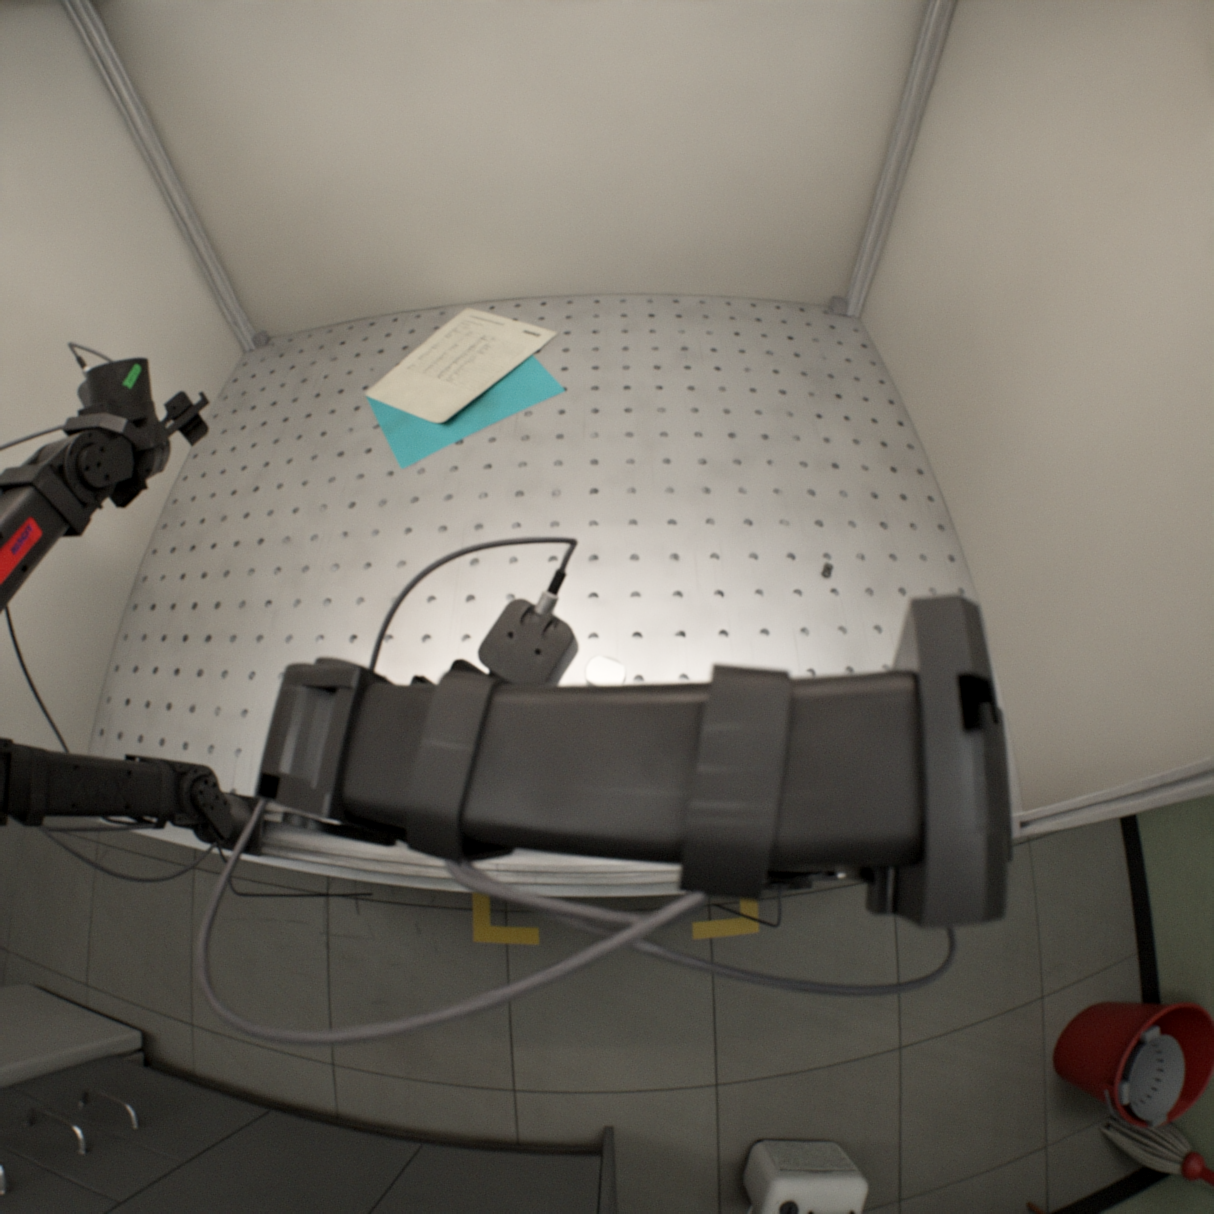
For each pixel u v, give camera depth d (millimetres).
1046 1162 704
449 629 647
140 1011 880
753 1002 1004
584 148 681
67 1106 476
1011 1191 682
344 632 645
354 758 180
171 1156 466
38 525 248
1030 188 405
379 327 934
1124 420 366
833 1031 957
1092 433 415
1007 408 556
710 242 849
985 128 438
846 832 120
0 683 409
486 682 174
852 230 796
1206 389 264
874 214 749
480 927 1086
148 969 941
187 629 645
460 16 461
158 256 614
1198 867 809
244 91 486
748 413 806
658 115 629
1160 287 284
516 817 151
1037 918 1030
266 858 515
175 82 436
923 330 726
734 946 1068
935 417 736
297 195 678
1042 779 505
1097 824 1125
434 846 157
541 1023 986
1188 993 733
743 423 796
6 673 419
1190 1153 513
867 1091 874
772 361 867
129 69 394
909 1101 848
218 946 1003
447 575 680
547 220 805
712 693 143
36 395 441
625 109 619
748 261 882
